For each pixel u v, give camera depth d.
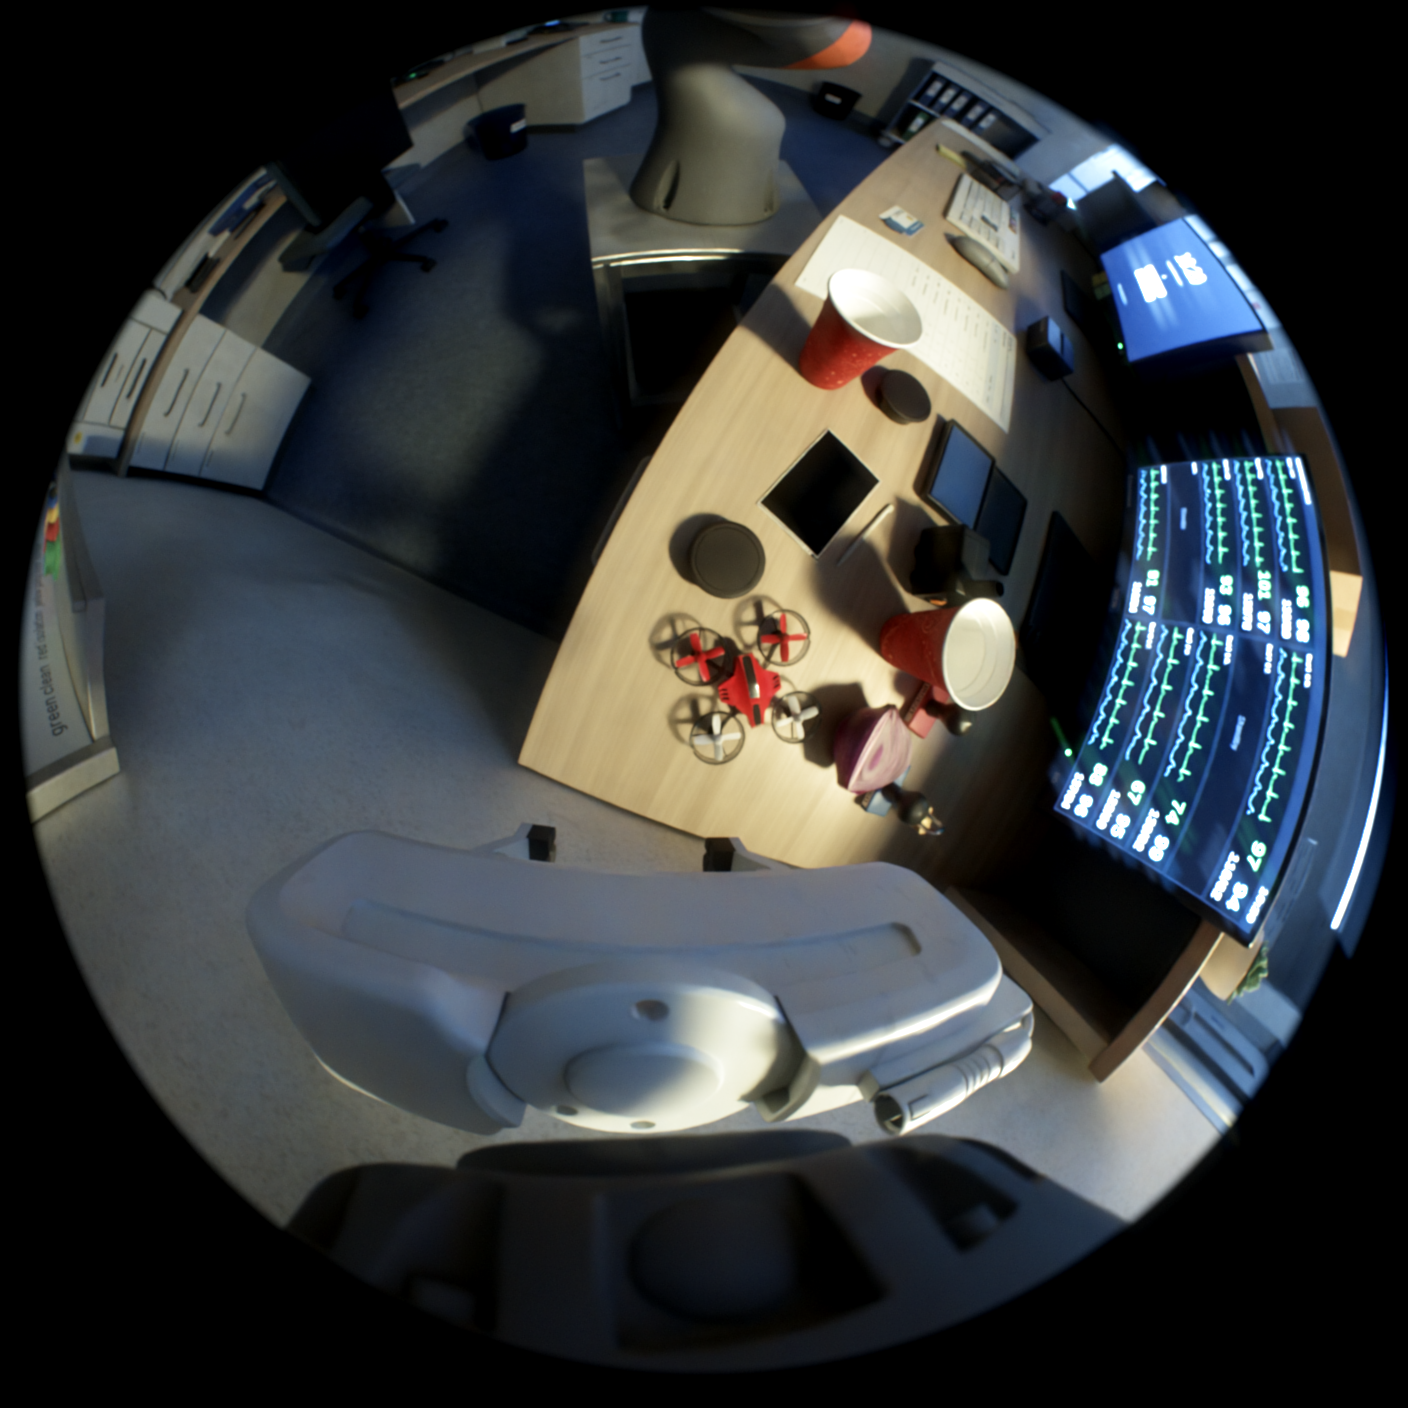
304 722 0.186
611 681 0.312
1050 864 0.415
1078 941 0.302
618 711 0.318
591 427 0.903
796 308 0.256
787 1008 0.059
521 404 0.855
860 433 0.292
